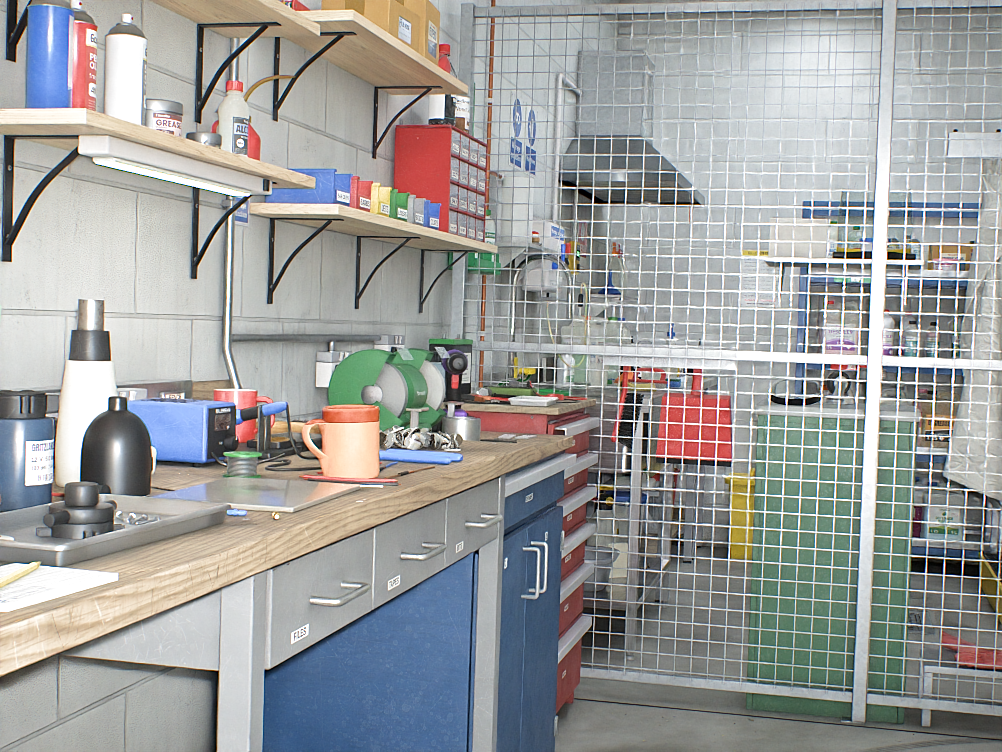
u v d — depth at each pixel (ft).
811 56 23.389
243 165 7.921
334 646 9.402
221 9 8.279
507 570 9.877
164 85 8.343
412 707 9.281
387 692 9.321
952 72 22.855
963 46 22.802
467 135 12.873
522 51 17.265
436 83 11.725
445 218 12.378
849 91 23.257
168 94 8.396
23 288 7.000
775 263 13.368
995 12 22.667
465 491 7.921
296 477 6.571
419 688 9.266
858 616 13.265
